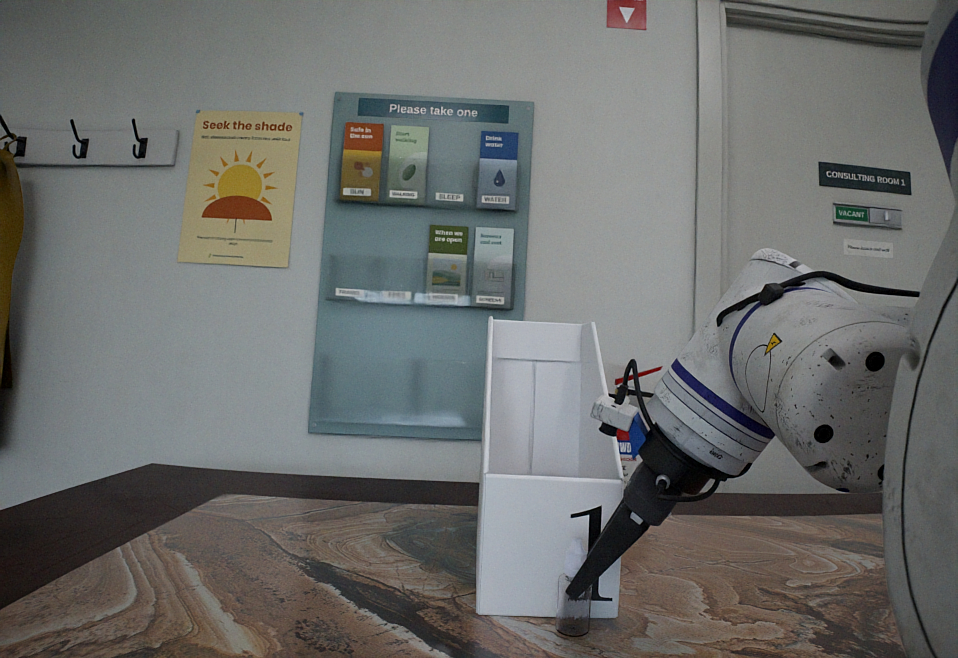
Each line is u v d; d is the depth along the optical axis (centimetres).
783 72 165.6
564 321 153.1
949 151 13.8
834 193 162.7
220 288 152.8
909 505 12.8
